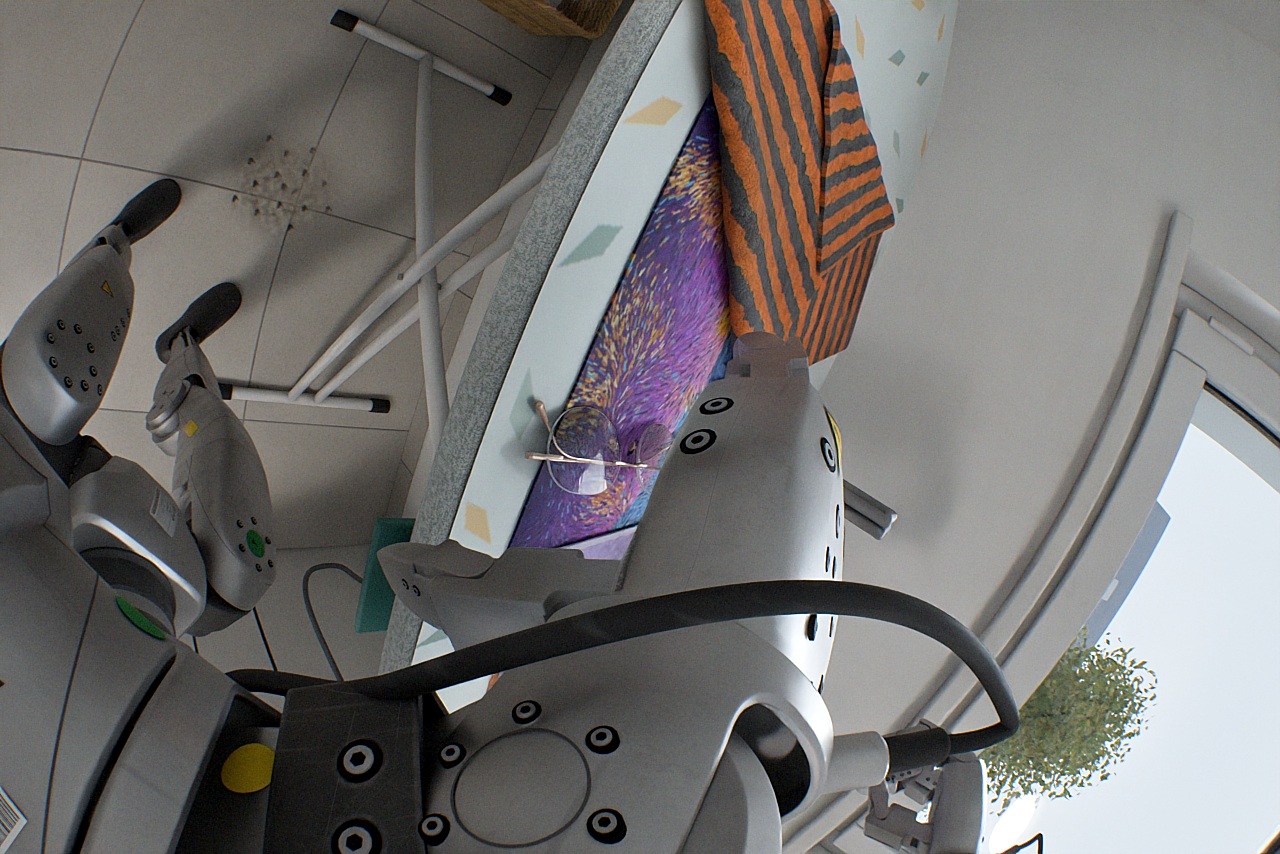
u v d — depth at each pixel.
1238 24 0.189
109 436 0.666
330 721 0.057
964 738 0.077
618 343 0.277
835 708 0.588
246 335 0.828
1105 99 0.389
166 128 0.528
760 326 0.340
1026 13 0.437
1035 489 0.470
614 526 0.366
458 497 0.254
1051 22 0.416
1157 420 0.423
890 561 0.569
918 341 0.564
